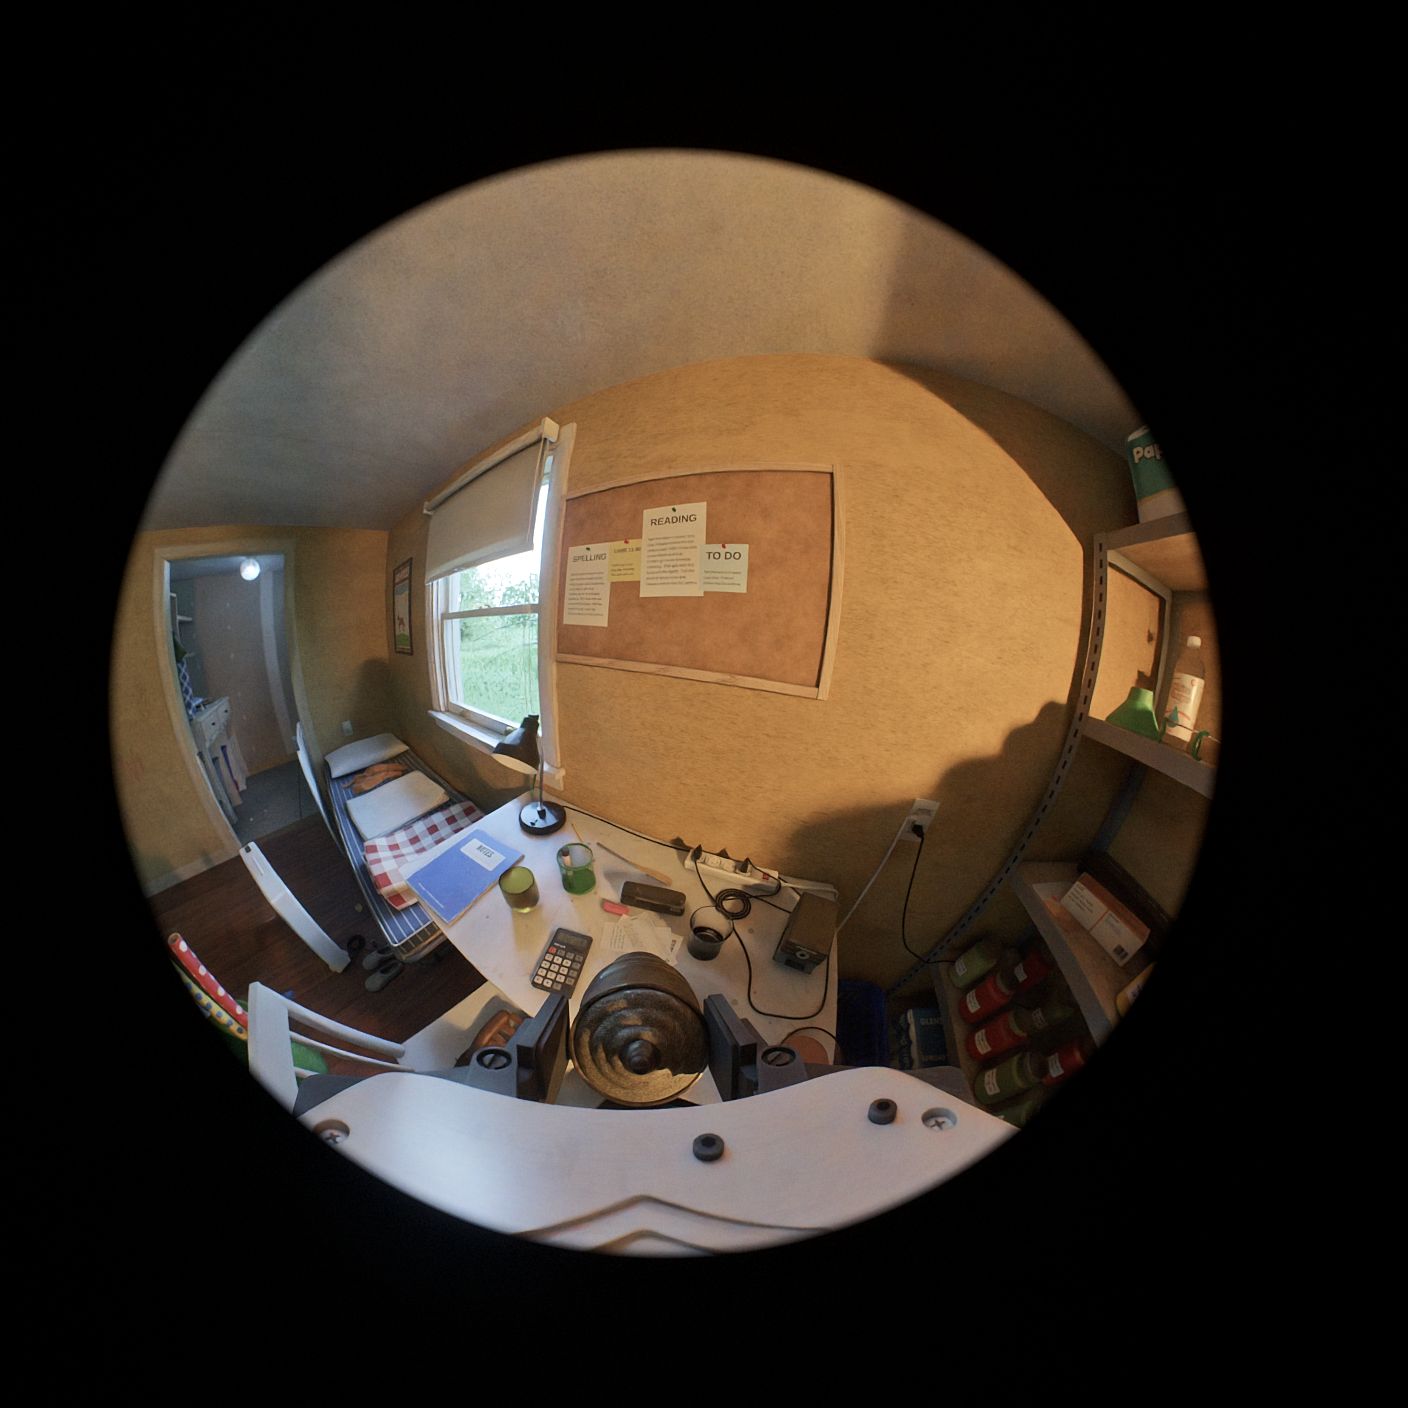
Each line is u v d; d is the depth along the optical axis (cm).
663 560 55.3
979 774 37.0
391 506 94.9
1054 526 17.1
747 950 40.6
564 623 69.8
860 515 38.5
